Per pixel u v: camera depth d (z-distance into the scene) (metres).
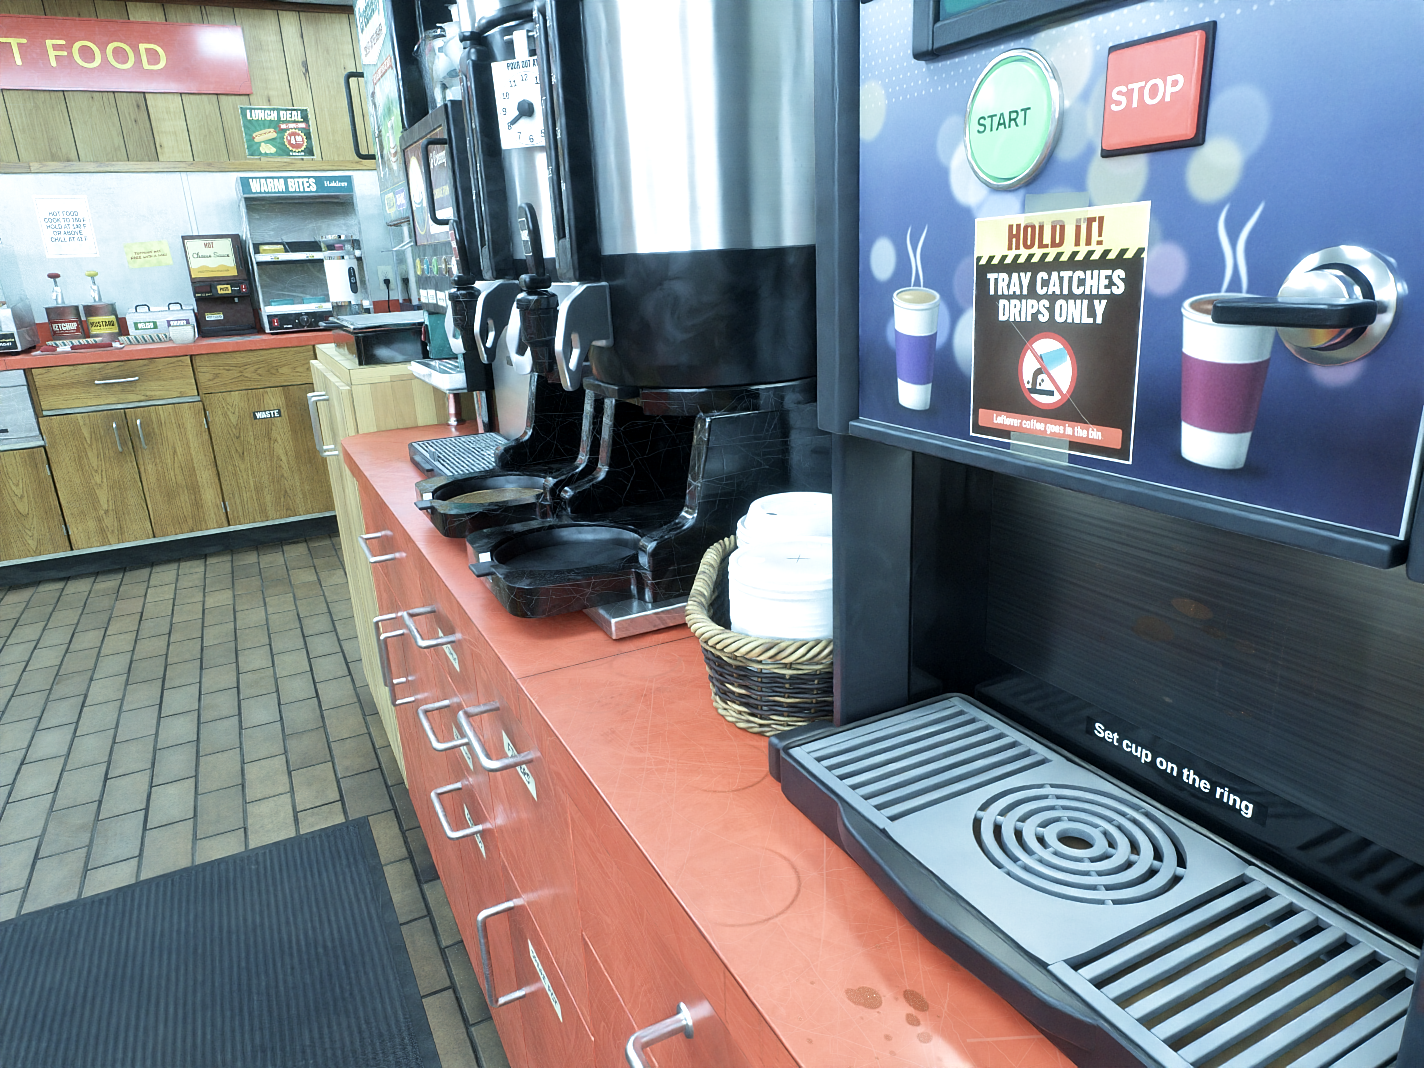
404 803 2.115
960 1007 0.378
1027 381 0.366
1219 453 0.299
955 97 0.374
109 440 3.743
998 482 0.519
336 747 2.378
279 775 2.259
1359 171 0.249
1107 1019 0.334
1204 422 0.302
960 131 0.374
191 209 4.294
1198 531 0.413
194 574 3.808
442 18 1.363
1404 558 0.257
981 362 0.386
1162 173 0.299
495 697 0.892
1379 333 0.248
